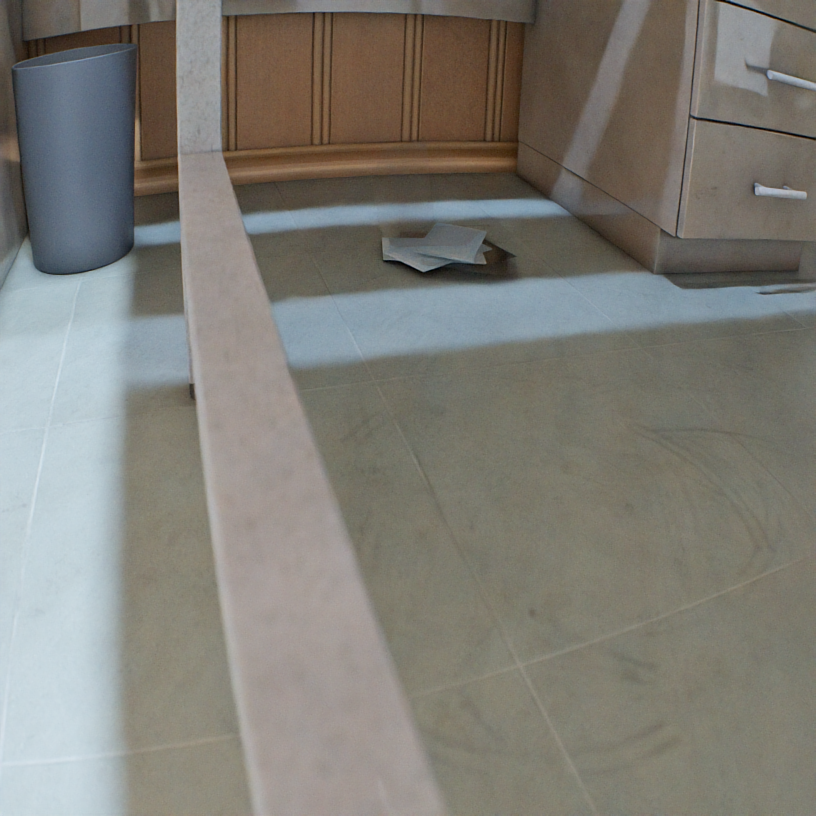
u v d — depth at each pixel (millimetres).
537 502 698
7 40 1061
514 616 575
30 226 1091
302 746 185
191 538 624
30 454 701
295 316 1002
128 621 537
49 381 824
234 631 216
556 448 775
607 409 848
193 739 458
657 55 1148
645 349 989
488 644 550
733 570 623
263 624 219
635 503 702
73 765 424
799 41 1093
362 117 1589
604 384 898
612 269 1240
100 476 683
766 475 751
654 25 1142
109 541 609
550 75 1508
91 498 654
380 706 198
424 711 496
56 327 945
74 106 996
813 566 626
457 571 615
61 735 441
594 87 1351
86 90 998
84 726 451
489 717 494
